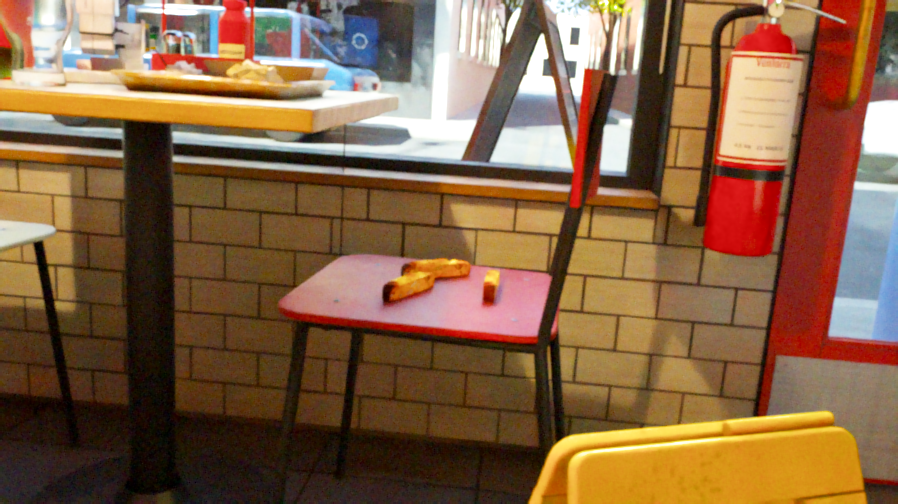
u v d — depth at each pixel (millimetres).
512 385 1717
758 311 1632
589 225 1631
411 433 1763
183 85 1020
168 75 1008
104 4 1178
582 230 1631
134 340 1316
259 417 1789
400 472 1622
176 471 1524
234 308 1739
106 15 1184
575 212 1029
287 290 1719
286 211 1682
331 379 1753
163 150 1263
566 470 476
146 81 1020
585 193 1024
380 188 1651
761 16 1429
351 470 1617
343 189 1649
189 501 1410
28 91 920
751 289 1627
